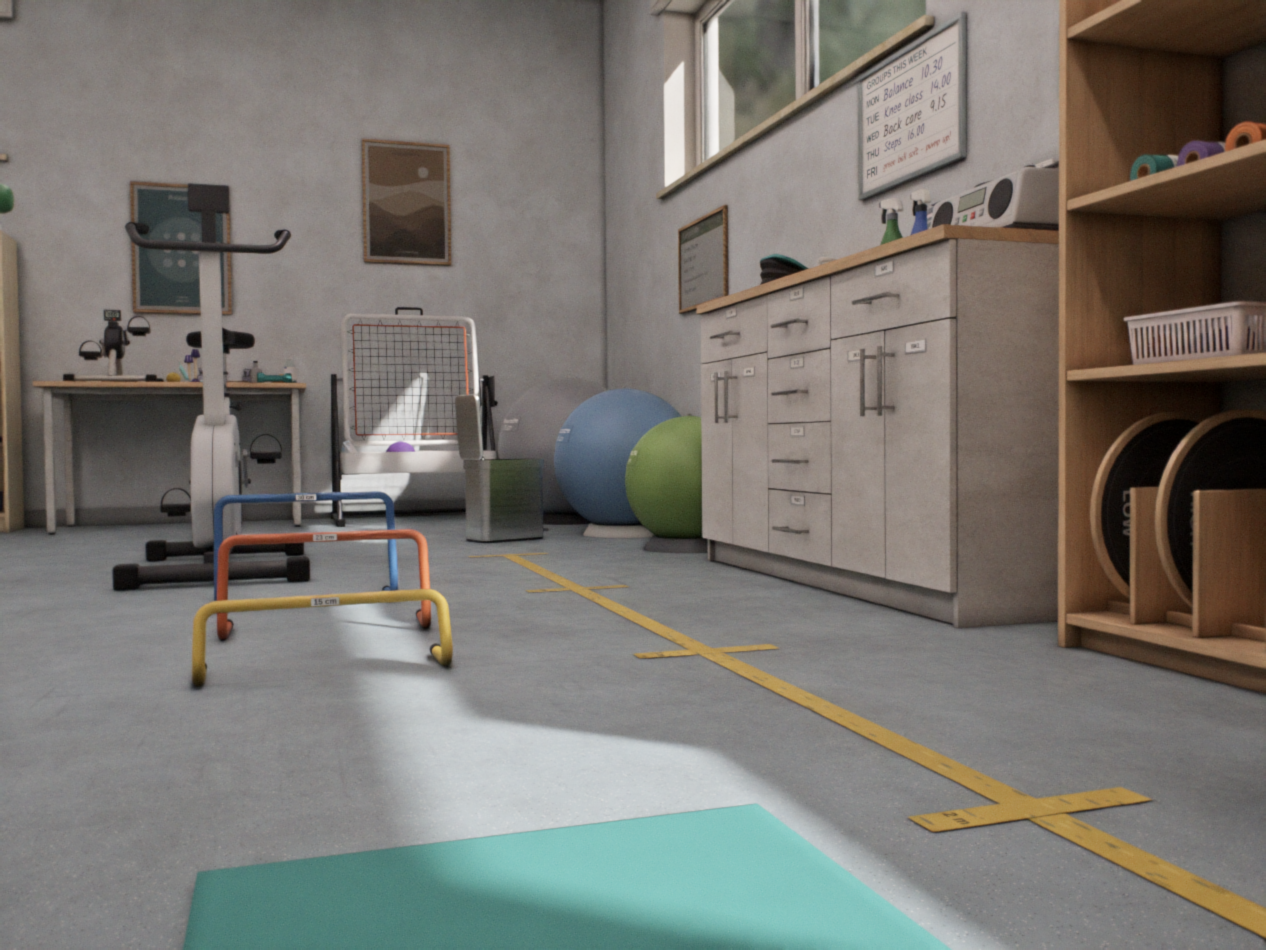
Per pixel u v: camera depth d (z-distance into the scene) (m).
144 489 5.943
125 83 5.864
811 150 4.119
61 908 1.013
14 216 5.717
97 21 5.814
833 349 2.925
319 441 6.220
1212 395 2.309
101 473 5.876
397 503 6.352
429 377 6.403
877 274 2.703
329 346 6.224
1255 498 1.955
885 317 2.673
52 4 5.746
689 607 2.791
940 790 1.326
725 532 3.659
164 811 1.278
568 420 4.881
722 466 3.673
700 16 5.608
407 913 0.971
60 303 5.794
